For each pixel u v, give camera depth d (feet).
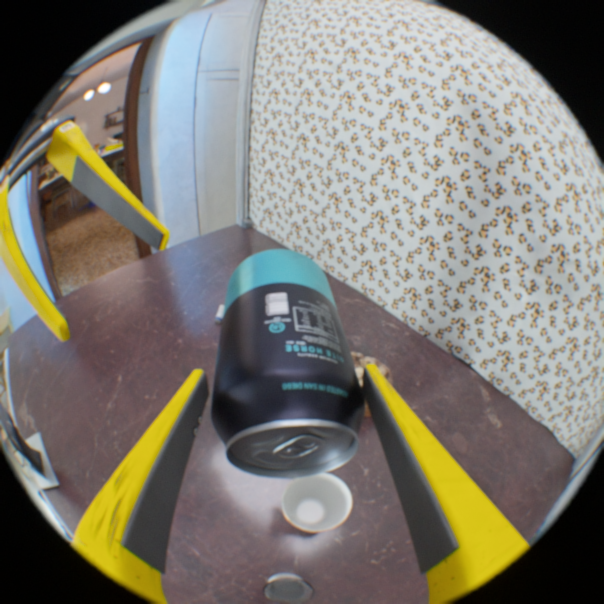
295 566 0.907
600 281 0.814
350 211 2.245
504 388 1.730
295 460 0.329
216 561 0.872
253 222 3.339
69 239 8.595
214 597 0.615
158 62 3.008
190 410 0.272
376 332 2.172
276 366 0.289
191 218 5.492
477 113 1.125
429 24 0.758
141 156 4.937
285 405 0.269
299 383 0.279
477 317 1.778
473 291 1.725
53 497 0.654
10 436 0.428
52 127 0.272
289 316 0.352
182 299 2.291
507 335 1.614
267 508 1.167
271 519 1.120
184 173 4.810
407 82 1.350
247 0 2.296
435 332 2.088
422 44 1.027
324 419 0.269
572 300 1.106
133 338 1.917
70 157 0.332
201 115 4.292
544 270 1.244
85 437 1.241
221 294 2.376
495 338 1.708
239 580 0.790
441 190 1.599
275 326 0.337
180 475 0.215
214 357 1.877
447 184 1.547
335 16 1.239
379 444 1.482
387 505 1.190
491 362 1.781
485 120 1.113
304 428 0.282
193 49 3.082
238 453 0.308
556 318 1.249
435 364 1.955
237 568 0.859
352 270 2.517
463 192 1.485
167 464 0.194
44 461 0.890
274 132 2.454
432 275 1.919
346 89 1.694
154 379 1.681
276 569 0.884
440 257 1.813
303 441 0.298
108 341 1.858
